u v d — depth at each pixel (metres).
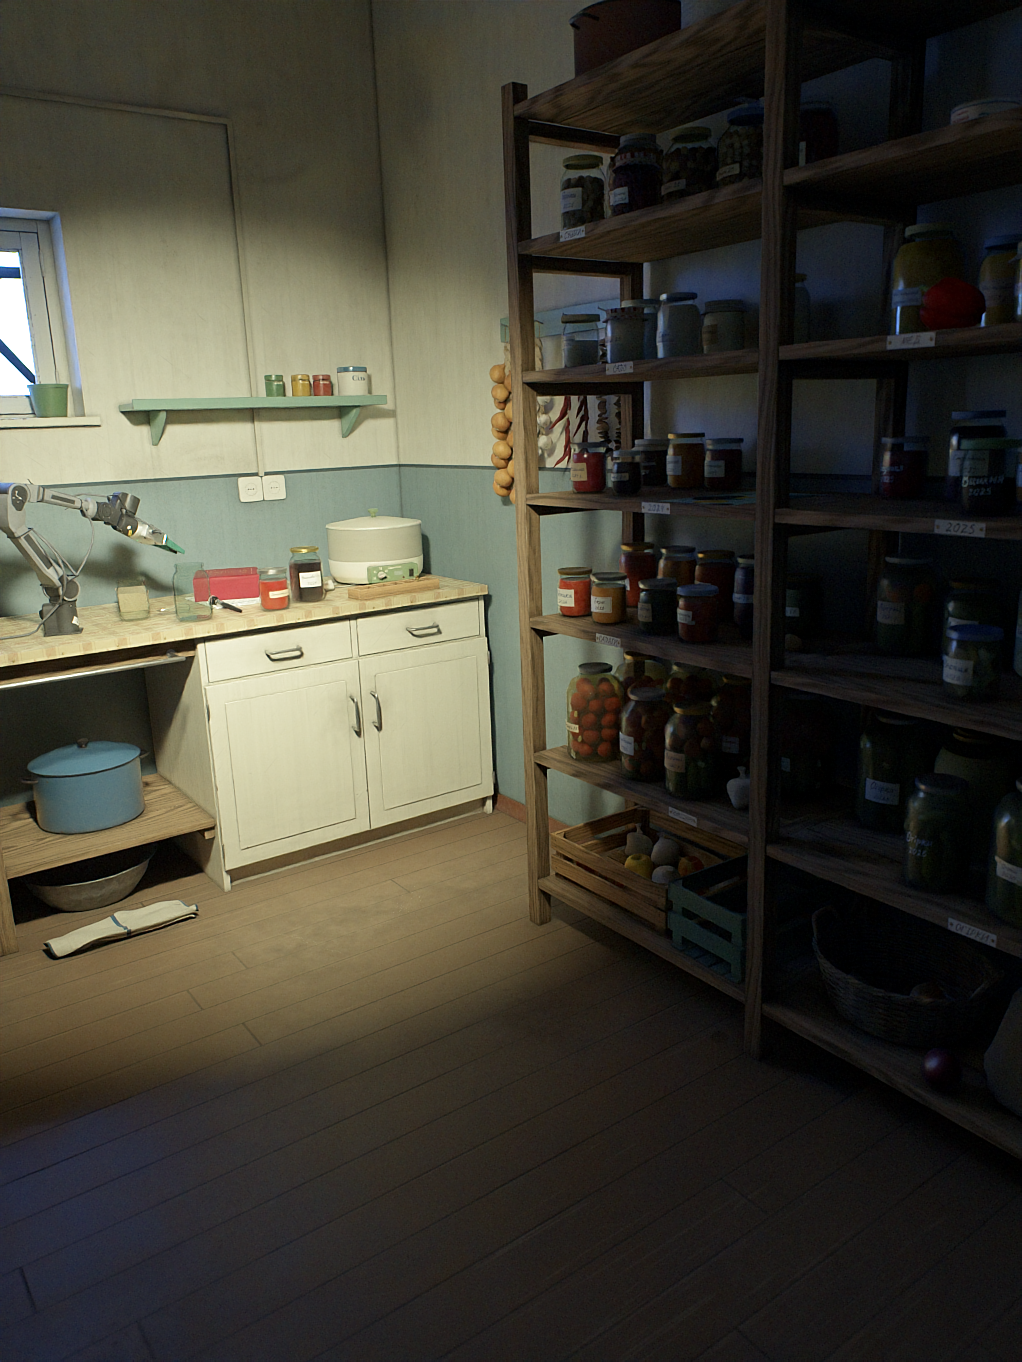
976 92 1.894
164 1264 1.703
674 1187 1.833
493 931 2.778
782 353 1.826
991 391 1.965
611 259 2.532
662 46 1.932
